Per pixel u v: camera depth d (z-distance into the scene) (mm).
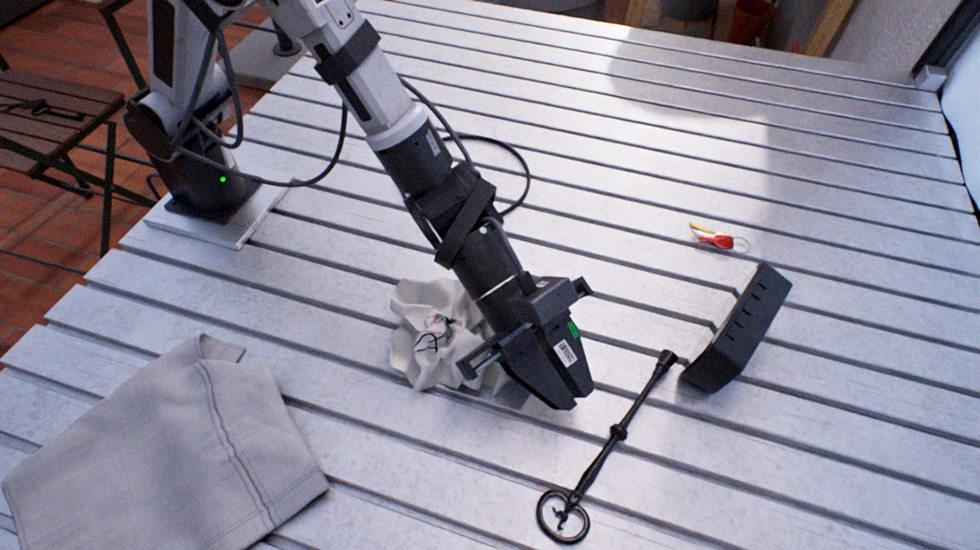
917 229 694
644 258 658
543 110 840
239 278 634
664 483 494
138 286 623
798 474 500
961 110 810
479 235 483
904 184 743
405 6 1038
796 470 503
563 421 529
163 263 645
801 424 530
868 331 597
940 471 504
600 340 597
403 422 526
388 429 522
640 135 804
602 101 856
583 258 657
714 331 525
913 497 490
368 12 1027
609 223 695
